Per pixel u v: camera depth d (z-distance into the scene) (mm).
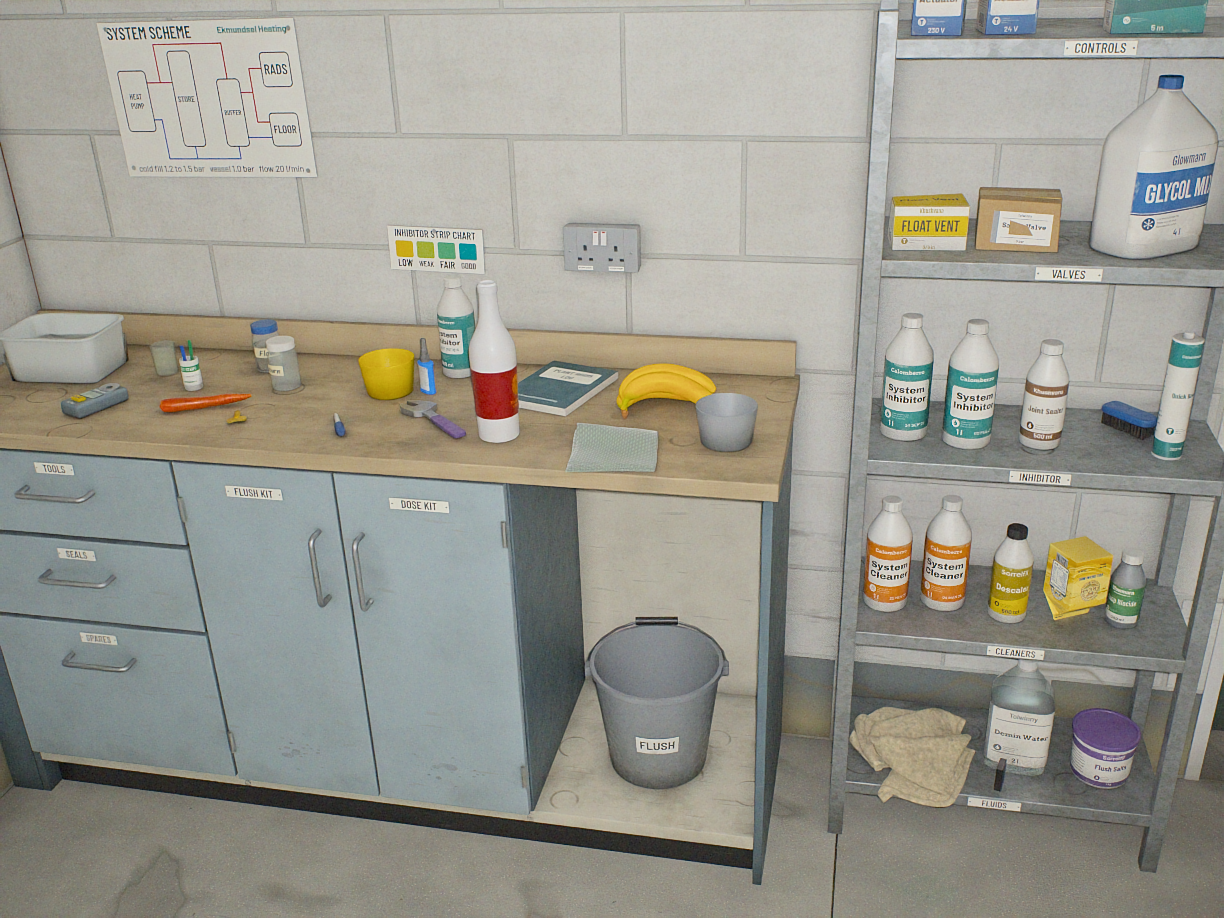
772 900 2320
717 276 2321
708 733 2443
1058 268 1889
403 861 2442
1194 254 1920
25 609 2411
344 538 2169
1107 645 2194
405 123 2317
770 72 2138
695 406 2236
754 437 2103
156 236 2537
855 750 2500
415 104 2297
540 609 2339
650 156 2248
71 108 2449
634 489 1992
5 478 2273
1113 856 2398
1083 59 2024
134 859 2470
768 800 2412
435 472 2058
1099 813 2323
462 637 2212
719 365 2377
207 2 2295
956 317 2260
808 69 2122
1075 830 2467
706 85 2170
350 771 2420
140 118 2424
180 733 2473
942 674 2607
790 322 2331
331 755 2412
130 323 2619
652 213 2295
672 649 2542
